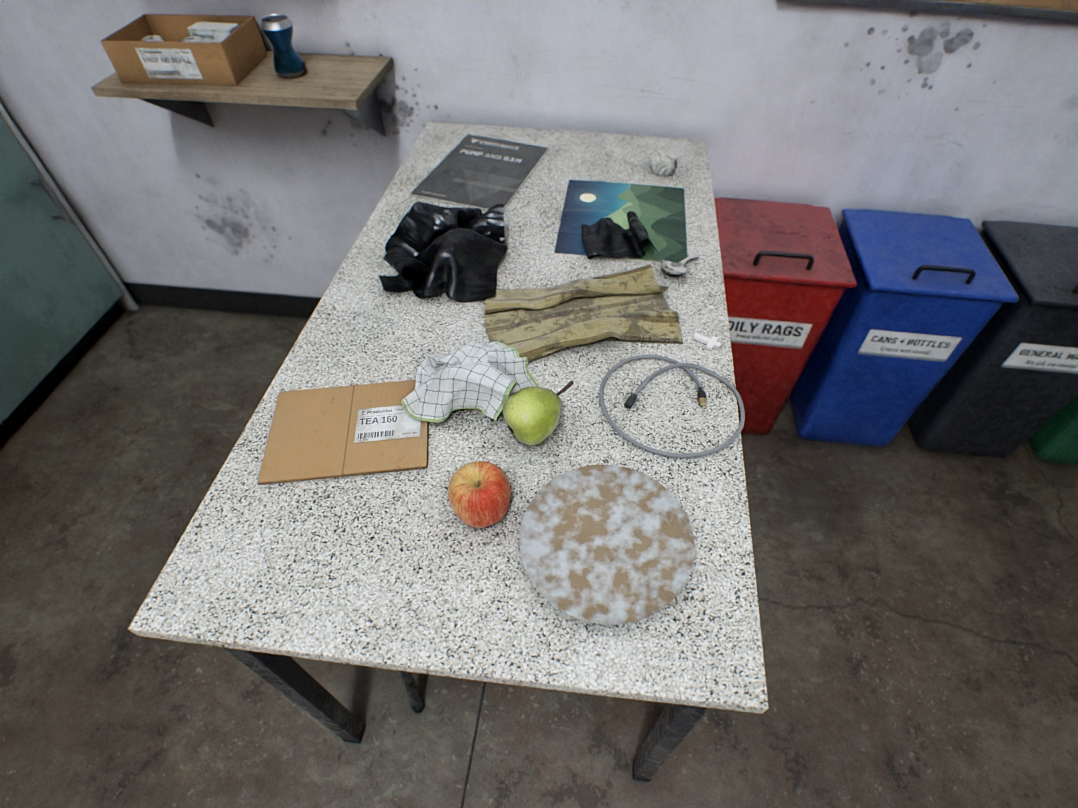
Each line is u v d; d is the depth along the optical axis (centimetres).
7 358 164.3
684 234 115.1
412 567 69.1
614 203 121.9
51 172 173.0
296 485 76.2
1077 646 135.9
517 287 103.5
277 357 194.7
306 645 63.0
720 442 81.9
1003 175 143.0
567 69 136.4
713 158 148.6
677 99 138.7
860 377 152.3
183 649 132.9
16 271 164.5
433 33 133.6
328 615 65.2
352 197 168.8
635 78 136.2
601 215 118.3
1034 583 146.2
